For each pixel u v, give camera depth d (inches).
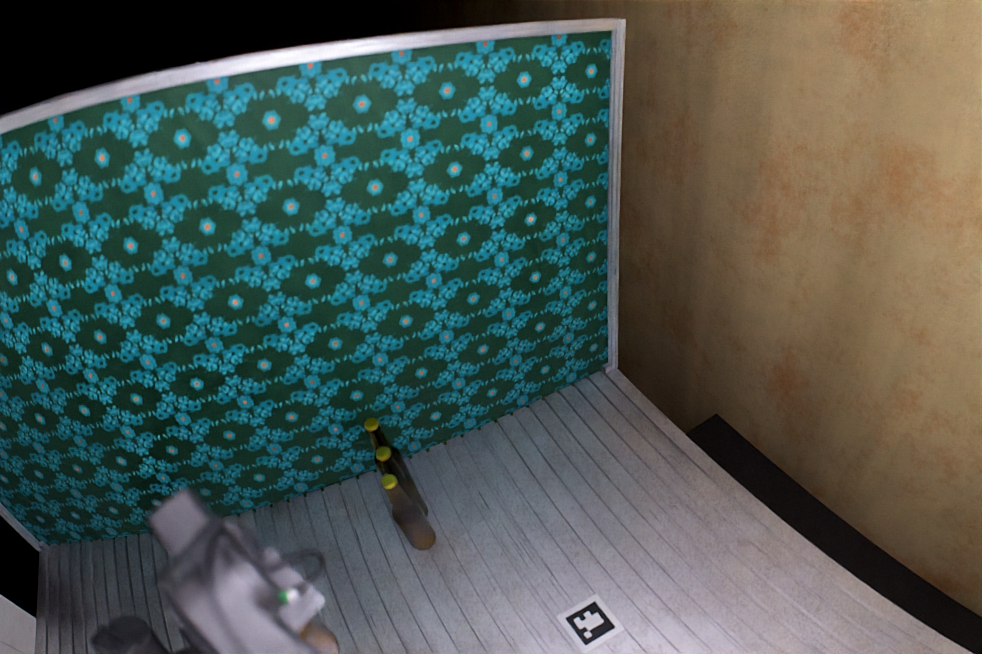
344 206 27.41
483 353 38.21
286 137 23.85
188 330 21.34
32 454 9.98
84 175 15.19
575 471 37.57
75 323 15.01
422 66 28.41
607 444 40.20
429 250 32.41
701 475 37.72
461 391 37.74
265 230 24.15
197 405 22.09
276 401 26.51
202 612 4.38
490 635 22.62
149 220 18.74
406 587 24.50
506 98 33.07
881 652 22.00
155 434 19.53
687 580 28.55
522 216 36.95
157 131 18.30
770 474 67.78
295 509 27.41
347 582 23.28
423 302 33.16
